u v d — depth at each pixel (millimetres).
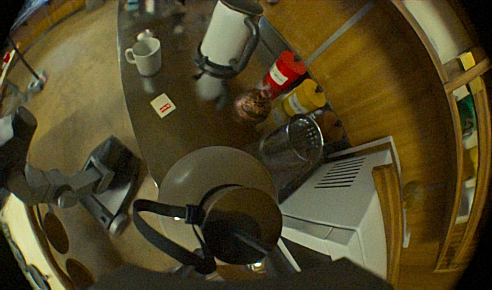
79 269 252
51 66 639
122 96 1079
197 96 396
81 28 907
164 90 365
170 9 456
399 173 254
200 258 63
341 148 491
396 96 264
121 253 717
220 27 305
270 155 390
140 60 286
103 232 709
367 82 330
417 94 200
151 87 353
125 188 796
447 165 130
